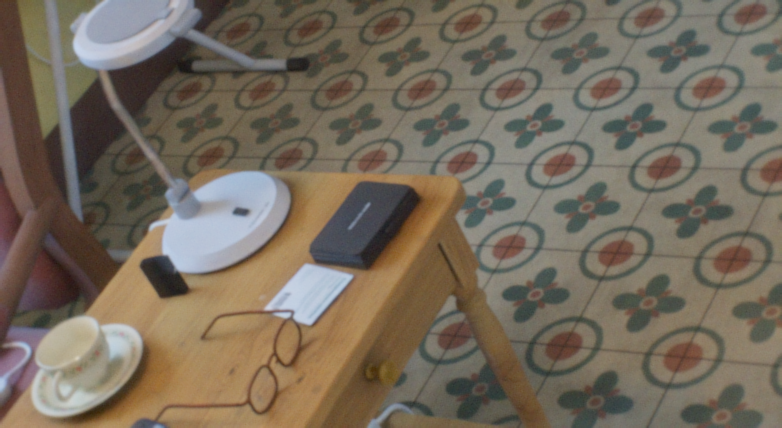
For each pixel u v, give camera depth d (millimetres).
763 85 3059
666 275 2798
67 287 2485
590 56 3336
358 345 1959
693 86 3137
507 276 2953
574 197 3038
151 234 2291
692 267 2788
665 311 2738
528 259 2964
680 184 2951
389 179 2168
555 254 2946
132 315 2173
